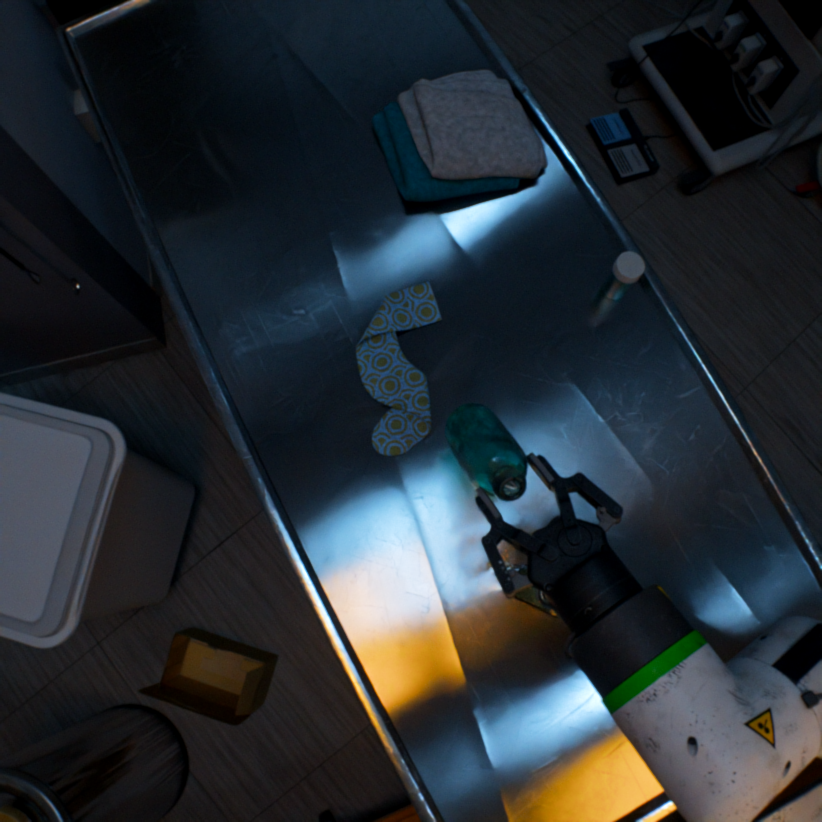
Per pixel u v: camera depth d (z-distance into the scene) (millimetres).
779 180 2008
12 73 1178
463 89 969
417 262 972
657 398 929
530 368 937
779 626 584
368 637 855
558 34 2128
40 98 1289
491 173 960
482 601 865
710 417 924
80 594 1045
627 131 1997
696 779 477
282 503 894
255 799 1596
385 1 1086
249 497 1774
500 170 961
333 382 931
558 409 924
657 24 2145
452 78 989
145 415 1823
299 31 1069
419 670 845
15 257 1251
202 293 961
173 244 979
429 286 957
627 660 526
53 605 1024
